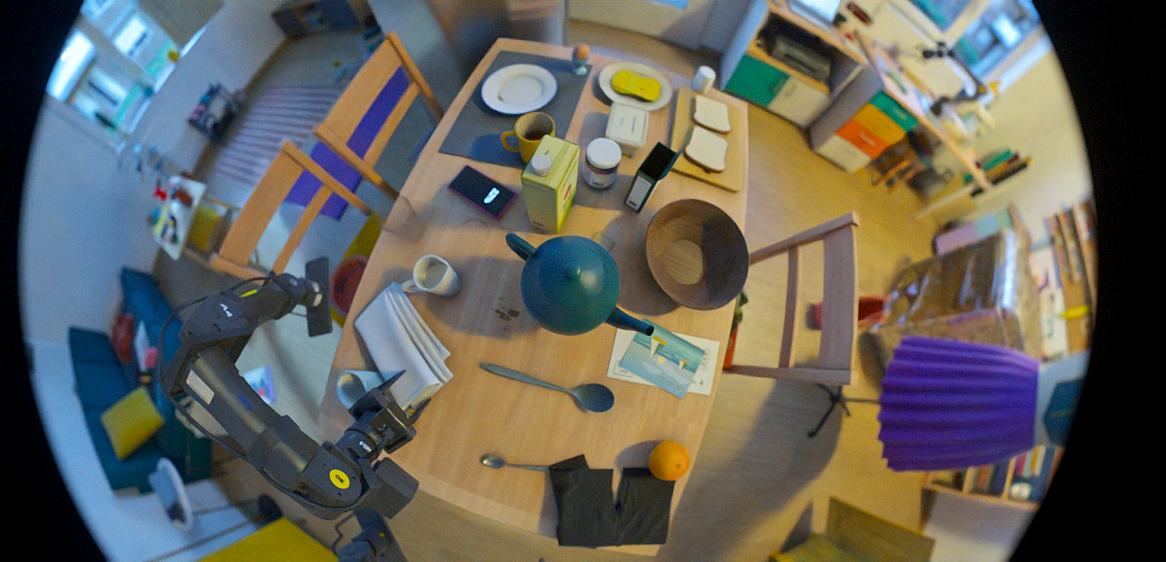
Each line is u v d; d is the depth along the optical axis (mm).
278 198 639
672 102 728
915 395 560
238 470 1018
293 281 481
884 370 1182
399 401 469
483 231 627
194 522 547
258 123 1723
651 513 457
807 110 1463
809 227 1442
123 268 942
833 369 486
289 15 1687
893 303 1201
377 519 446
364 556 321
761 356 1258
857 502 969
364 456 292
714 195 651
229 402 183
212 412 172
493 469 499
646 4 1600
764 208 1469
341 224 1447
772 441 1140
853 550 639
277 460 196
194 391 164
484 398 538
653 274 527
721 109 691
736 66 1448
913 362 625
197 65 1178
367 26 1996
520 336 570
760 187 1505
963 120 835
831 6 939
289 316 1305
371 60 671
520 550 1022
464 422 524
